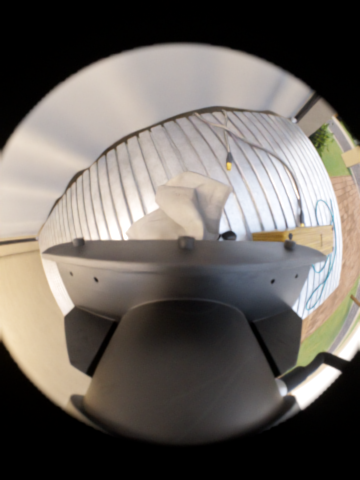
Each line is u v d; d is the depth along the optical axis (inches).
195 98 5.07
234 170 7.46
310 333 35.79
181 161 8.29
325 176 5.38
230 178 7.60
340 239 5.87
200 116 6.49
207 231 6.97
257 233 6.62
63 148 4.22
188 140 7.84
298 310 7.95
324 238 3.41
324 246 3.44
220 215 7.99
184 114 8.27
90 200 9.23
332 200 5.61
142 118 6.25
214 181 7.26
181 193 6.32
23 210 5.17
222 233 7.84
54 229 10.66
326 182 5.45
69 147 4.68
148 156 8.07
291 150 5.99
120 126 6.39
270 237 5.16
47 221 10.93
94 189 9.02
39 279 17.17
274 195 7.25
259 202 7.54
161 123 9.09
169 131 7.51
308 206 6.69
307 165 5.86
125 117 5.47
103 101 2.63
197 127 7.18
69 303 12.09
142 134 7.78
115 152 8.48
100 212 9.18
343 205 22.64
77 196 9.41
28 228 8.55
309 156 5.46
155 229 7.12
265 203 7.47
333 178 22.06
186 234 6.39
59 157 4.89
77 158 6.56
